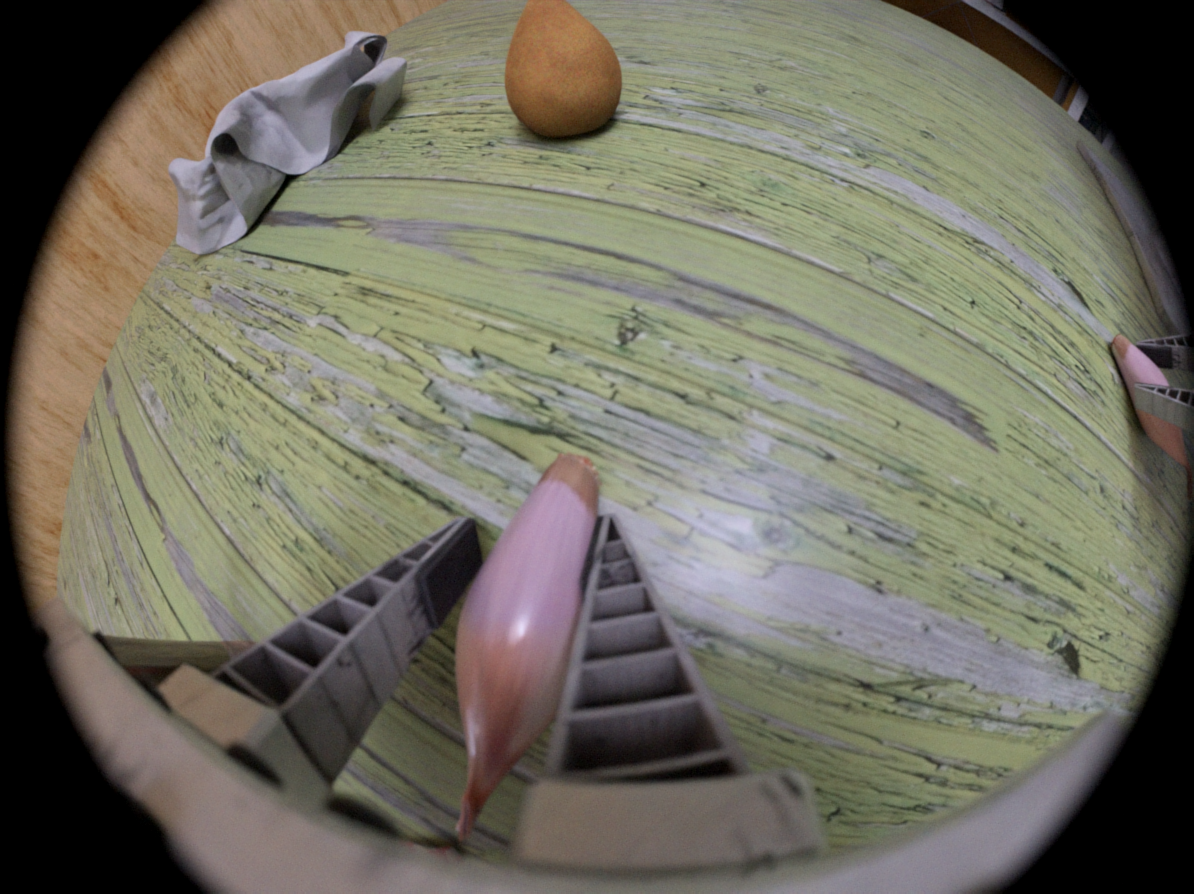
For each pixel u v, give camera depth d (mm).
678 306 144
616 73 150
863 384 128
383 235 177
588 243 157
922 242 143
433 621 84
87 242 146
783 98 183
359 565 130
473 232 168
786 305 140
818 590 112
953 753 85
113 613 138
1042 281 131
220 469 151
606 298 148
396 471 138
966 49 253
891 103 181
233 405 161
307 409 152
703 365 136
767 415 129
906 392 125
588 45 130
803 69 197
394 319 159
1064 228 140
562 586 93
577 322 146
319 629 60
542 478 115
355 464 141
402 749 109
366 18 307
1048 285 130
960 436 118
